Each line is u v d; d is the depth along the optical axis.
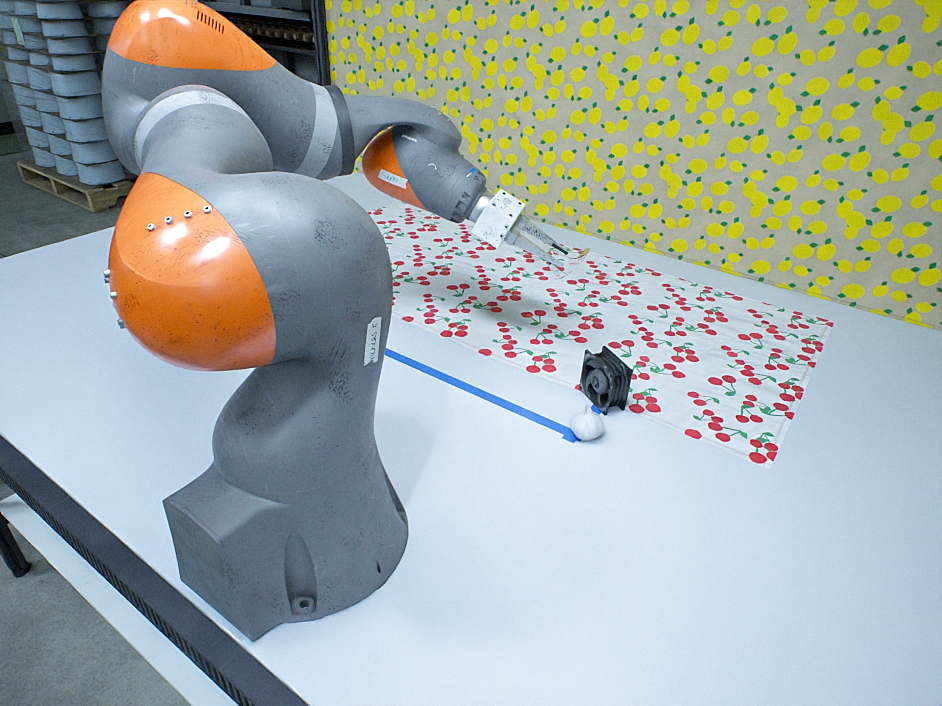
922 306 1.281
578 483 0.862
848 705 0.611
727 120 1.347
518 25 1.529
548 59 1.521
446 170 1.005
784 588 0.726
